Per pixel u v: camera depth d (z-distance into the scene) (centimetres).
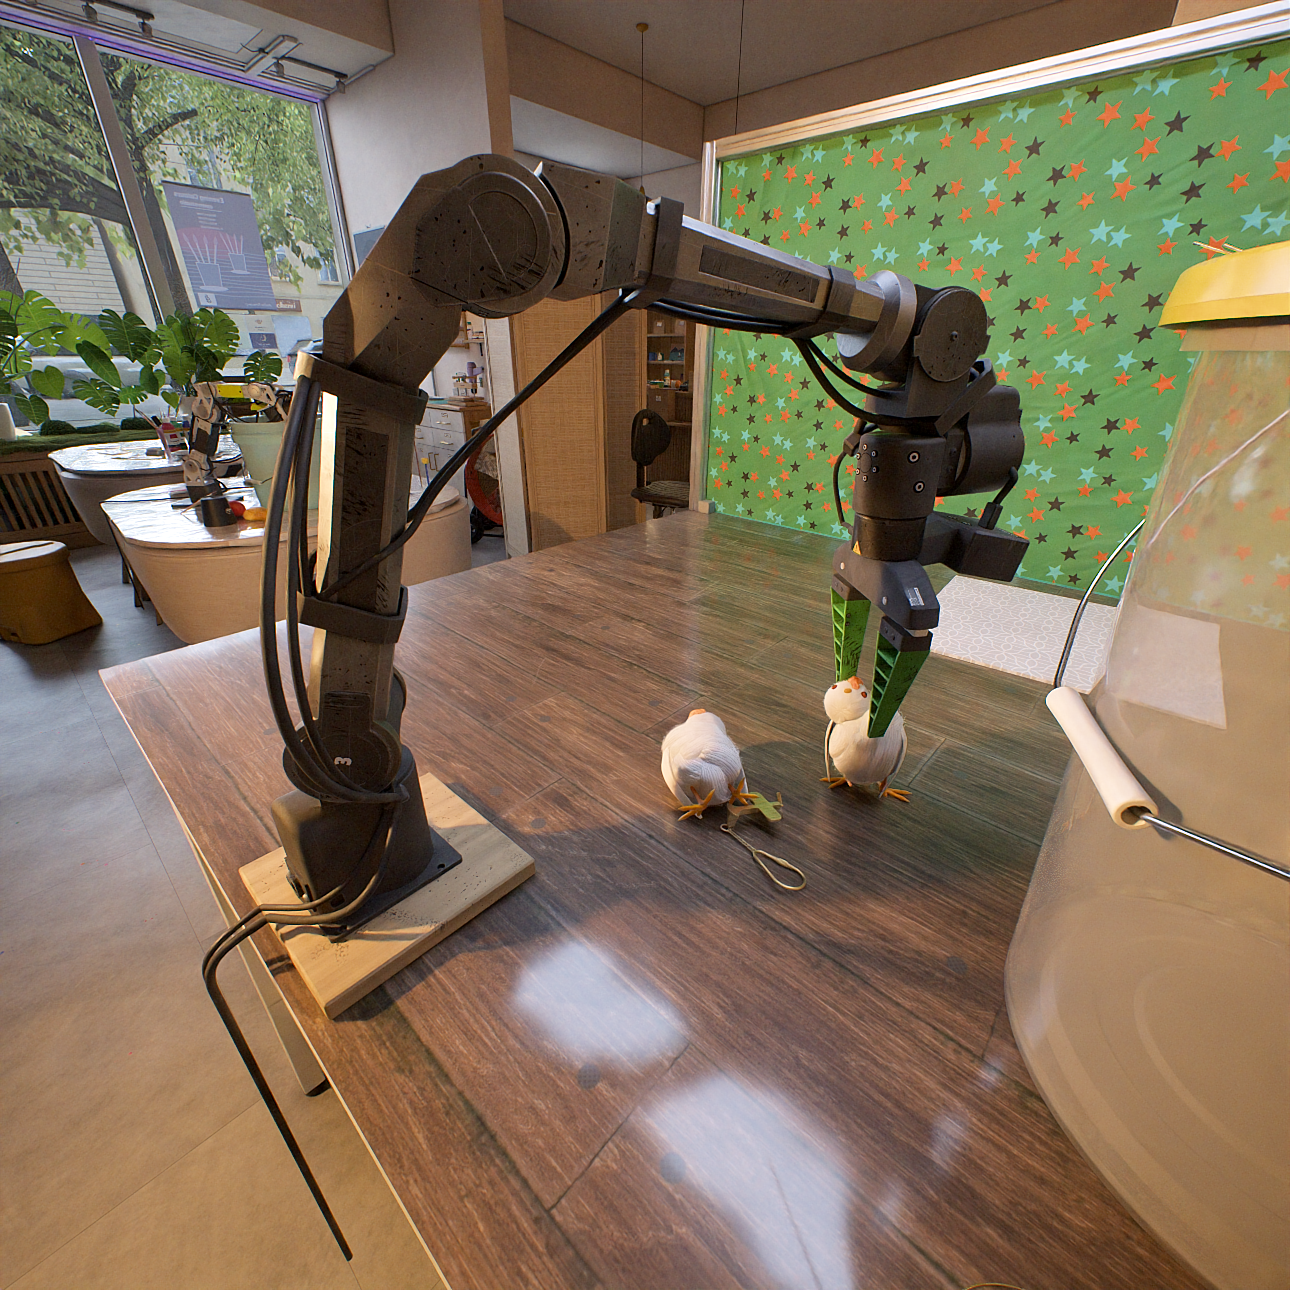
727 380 131.8
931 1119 30.9
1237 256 18.5
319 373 26.8
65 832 170.7
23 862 160.7
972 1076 32.8
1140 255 82.7
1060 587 101.6
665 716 64.5
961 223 94.9
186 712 64.2
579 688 69.6
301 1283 89.3
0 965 134.1
